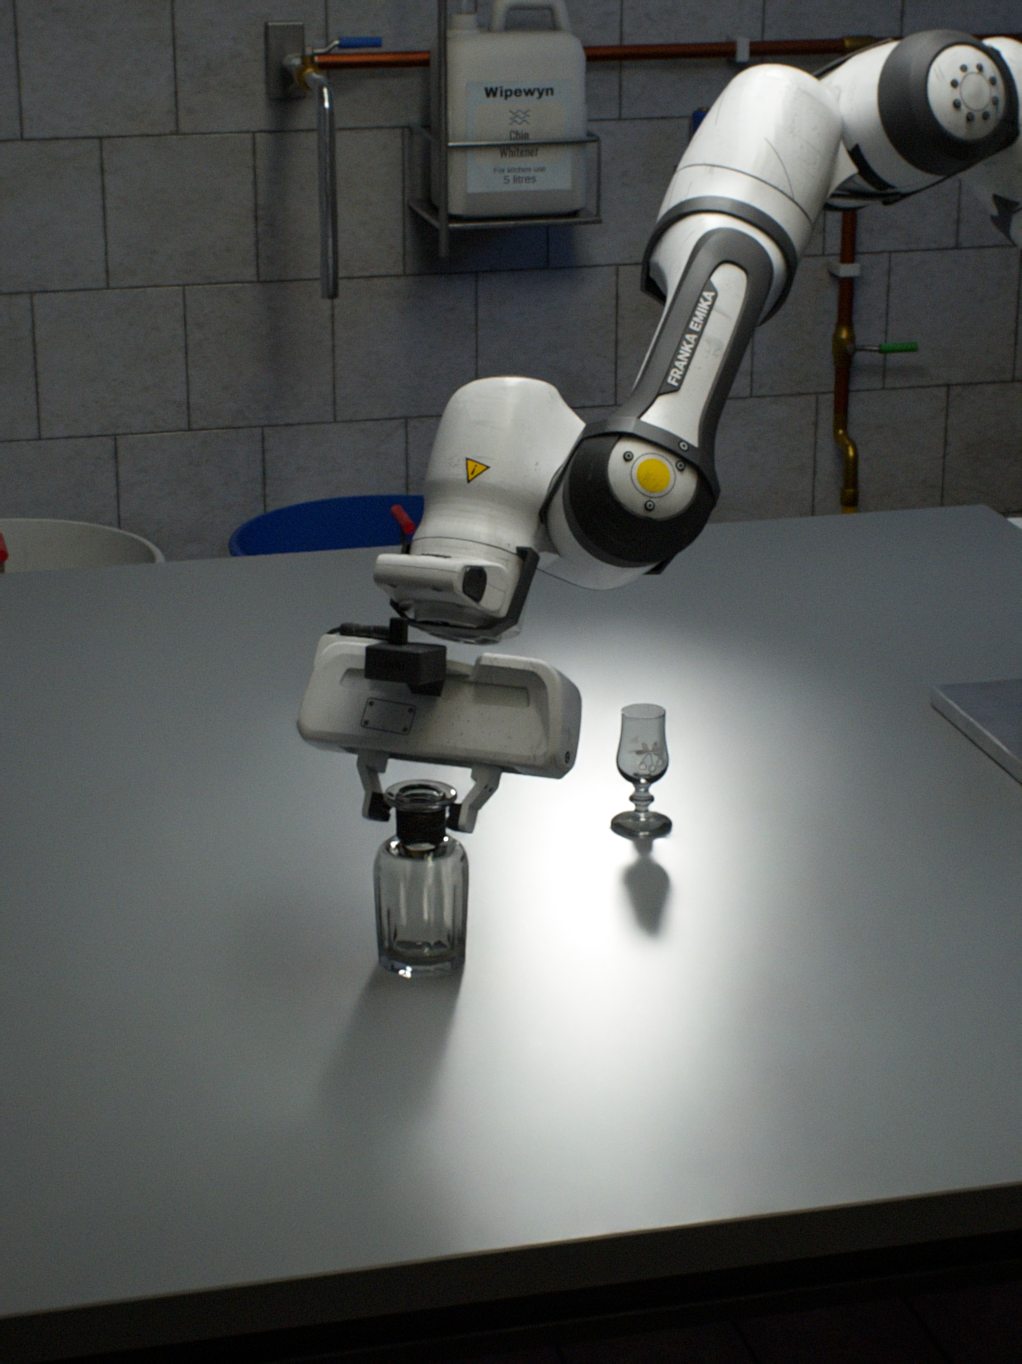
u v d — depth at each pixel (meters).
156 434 3.821
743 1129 1.717
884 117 2.005
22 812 2.201
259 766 2.295
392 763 2.302
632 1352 2.983
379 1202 1.634
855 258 3.987
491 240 3.847
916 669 2.526
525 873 2.088
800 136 1.992
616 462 1.842
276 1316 1.563
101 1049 1.817
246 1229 1.605
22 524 3.718
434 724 1.896
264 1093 1.760
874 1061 1.803
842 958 1.949
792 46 3.809
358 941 1.974
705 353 1.890
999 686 2.429
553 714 1.862
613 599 2.720
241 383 3.827
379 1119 1.728
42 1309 1.526
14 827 2.172
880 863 2.107
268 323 3.808
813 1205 1.631
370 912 2.021
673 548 1.861
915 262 4.011
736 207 1.959
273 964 1.938
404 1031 1.842
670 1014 1.866
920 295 4.030
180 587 2.754
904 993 1.897
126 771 2.284
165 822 2.181
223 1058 1.805
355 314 3.834
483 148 3.608
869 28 3.880
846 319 3.960
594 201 3.864
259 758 2.313
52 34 3.613
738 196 1.969
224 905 2.032
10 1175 1.663
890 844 2.142
